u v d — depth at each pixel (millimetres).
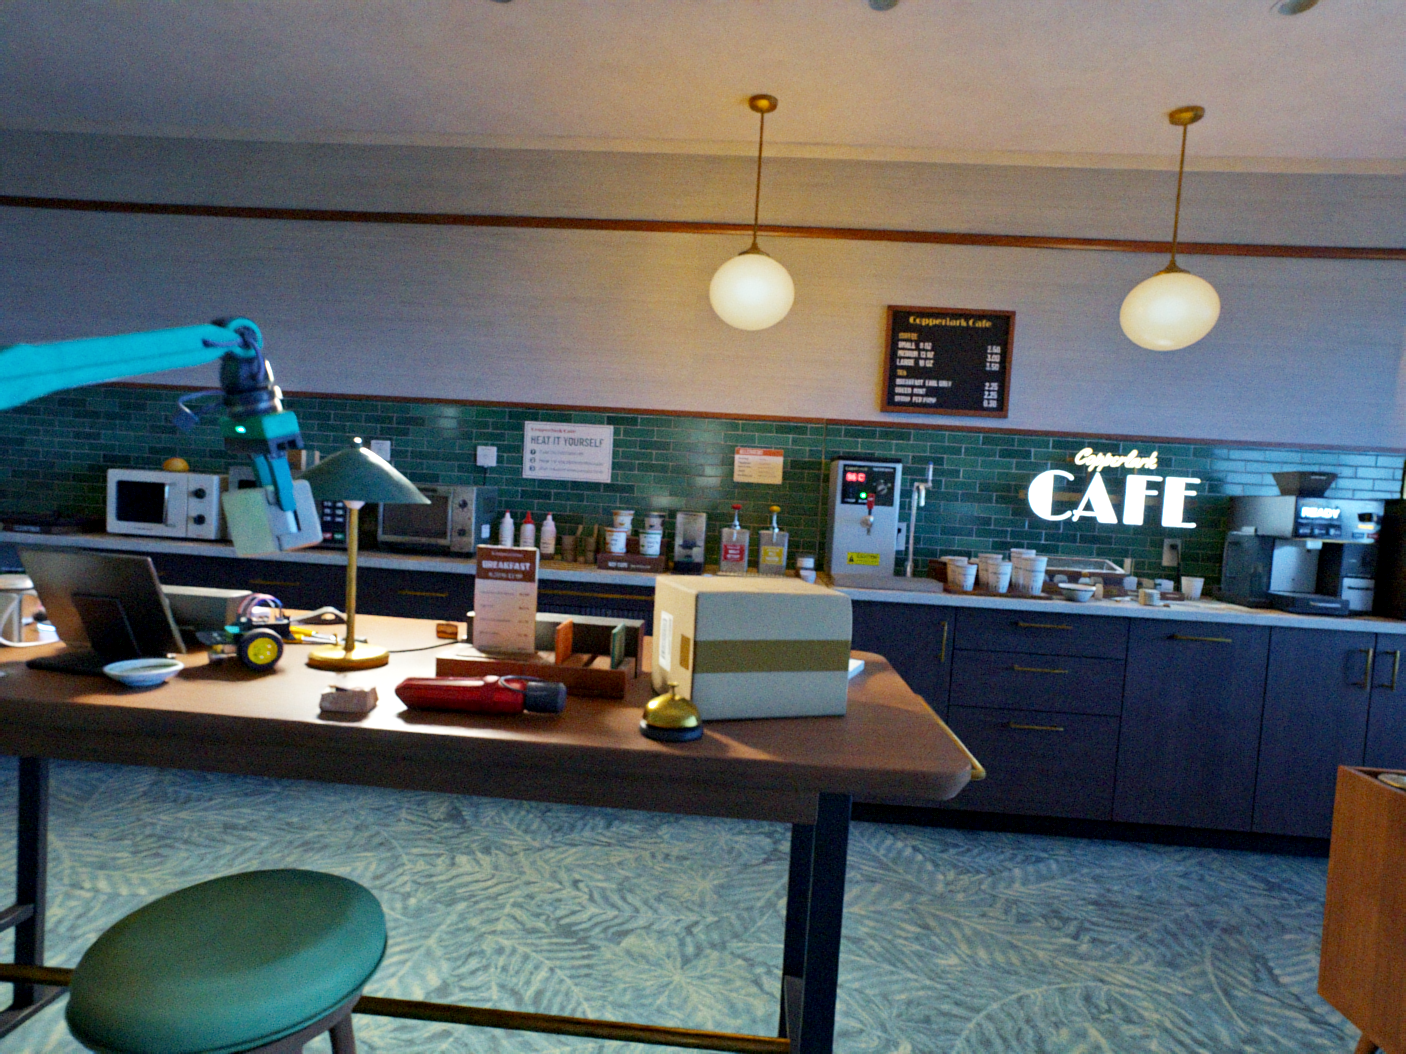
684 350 3582
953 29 2573
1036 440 3497
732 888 2522
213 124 3616
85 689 1139
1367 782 1730
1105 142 3292
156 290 3721
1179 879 2757
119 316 3738
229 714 1065
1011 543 3526
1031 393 3498
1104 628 2944
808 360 3550
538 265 3604
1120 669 2947
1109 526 3496
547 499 3644
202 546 3101
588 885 2485
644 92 3100
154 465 3754
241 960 921
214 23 2794
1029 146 3368
